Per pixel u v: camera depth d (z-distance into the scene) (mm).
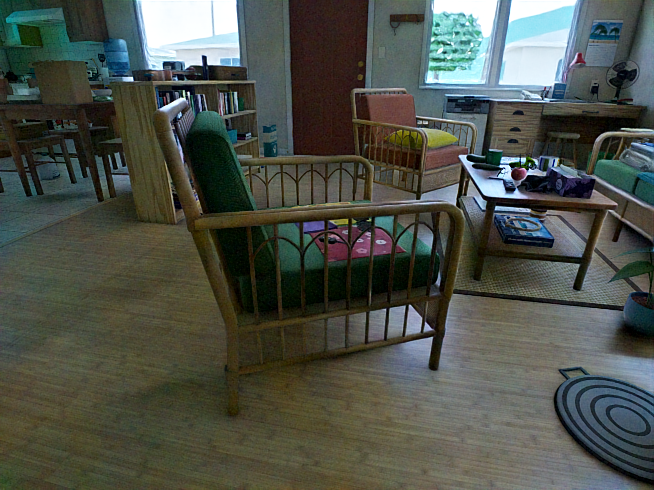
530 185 1696
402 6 3853
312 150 4684
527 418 1053
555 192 1653
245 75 3380
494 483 879
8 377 1181
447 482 883
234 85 3545
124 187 3337
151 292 1681
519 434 1004
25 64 5003
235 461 932
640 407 1056
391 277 1034
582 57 3700
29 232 2329
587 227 2465
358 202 1565
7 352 1292
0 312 1519
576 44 3657
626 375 1204
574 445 969
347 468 917
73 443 968
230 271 942
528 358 1287
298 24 4130
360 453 955
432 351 1211
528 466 917
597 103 3428
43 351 1302
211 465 921
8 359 1259
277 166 4153
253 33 4262
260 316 1008
